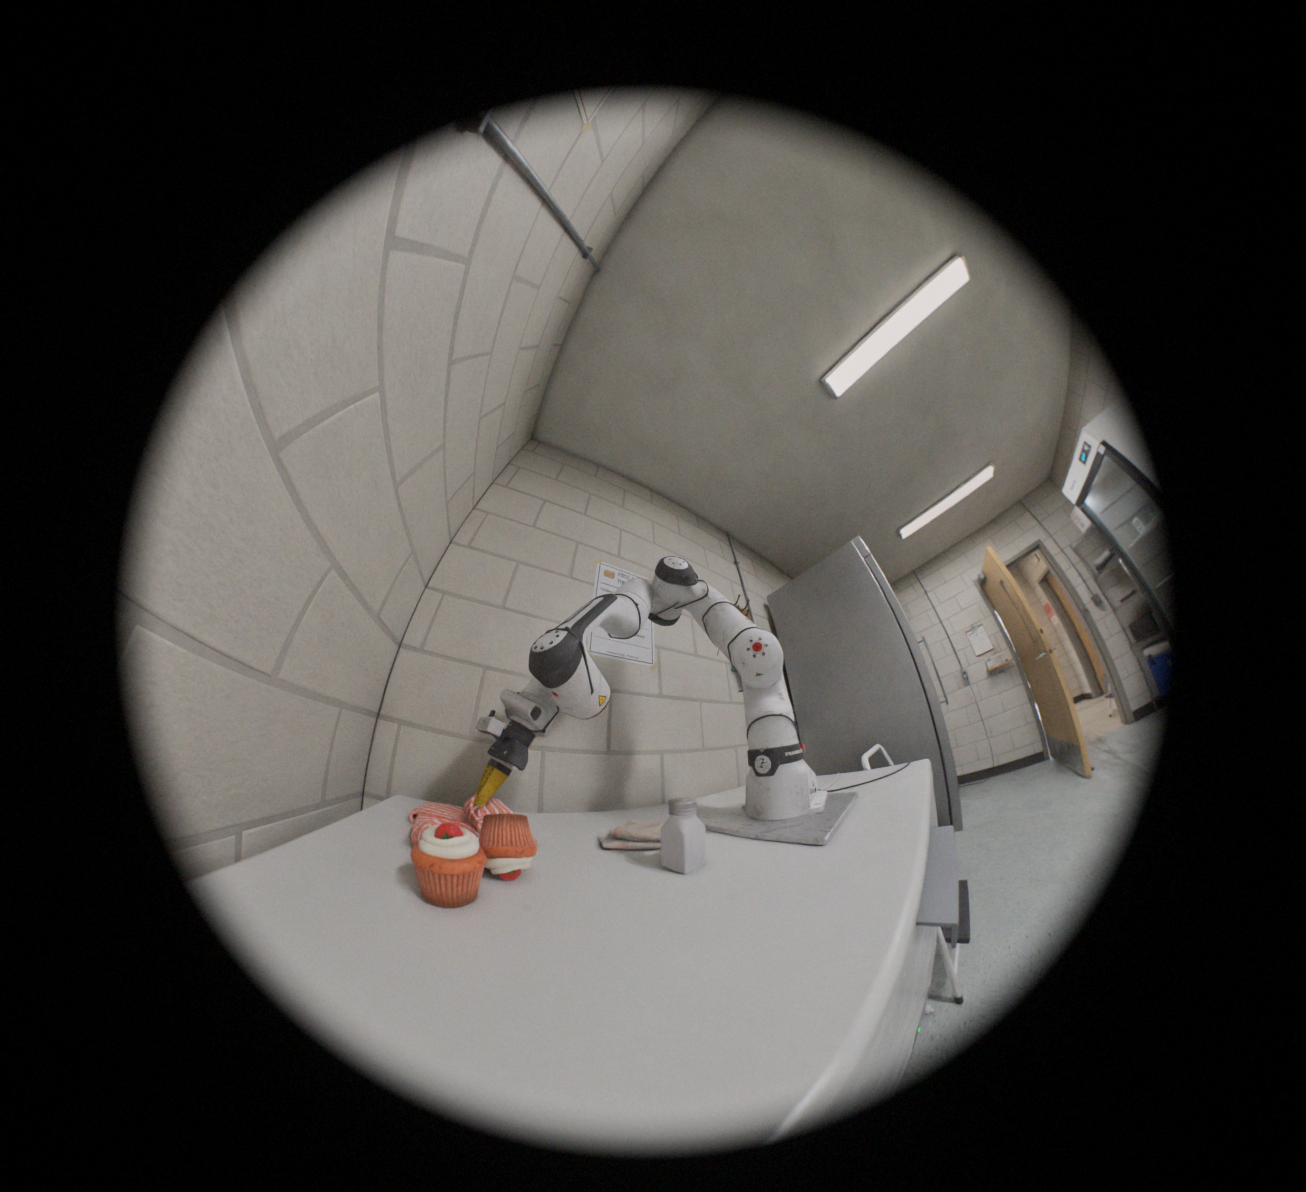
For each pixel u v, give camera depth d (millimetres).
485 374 394
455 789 429
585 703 395
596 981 60
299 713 149
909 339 407
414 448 308
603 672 809
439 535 583
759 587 1778
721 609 601
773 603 1580
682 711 904
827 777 605
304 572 149
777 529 1817
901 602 2189
